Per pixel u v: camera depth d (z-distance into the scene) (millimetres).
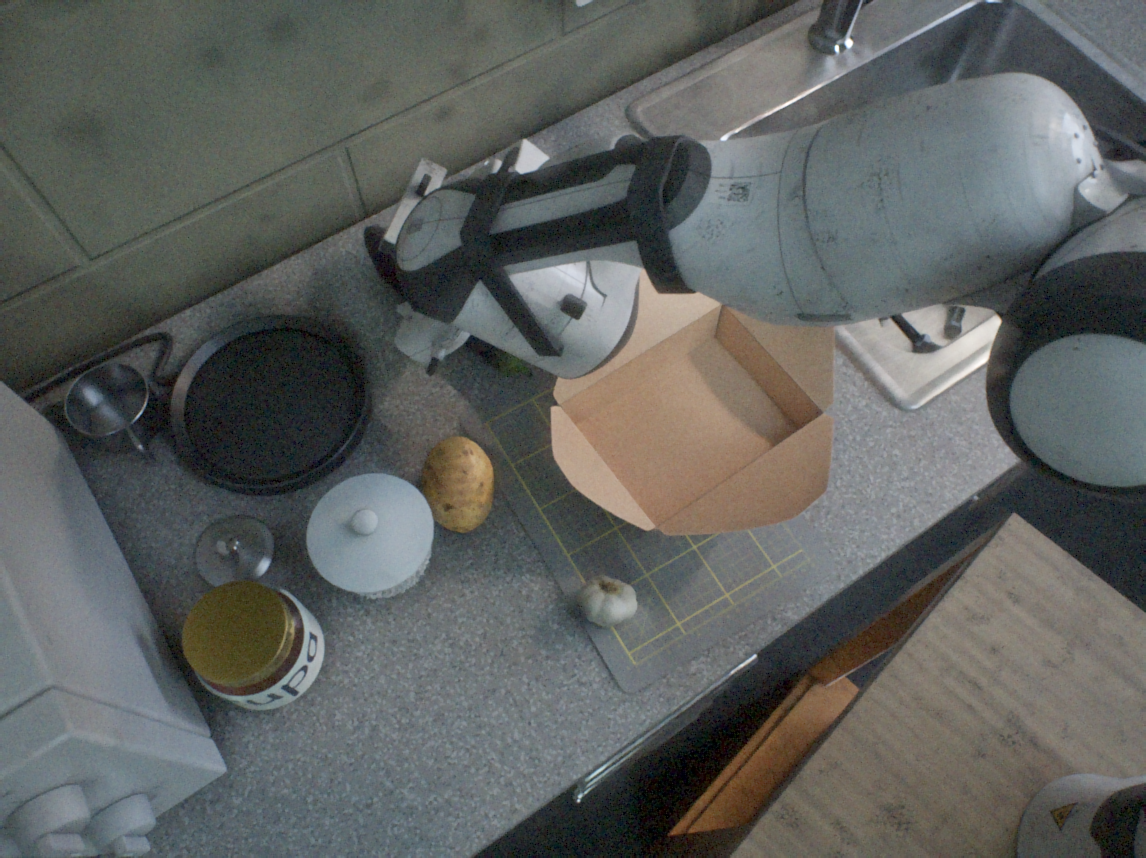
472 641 773
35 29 626
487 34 870
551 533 812
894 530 820
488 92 933
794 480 761
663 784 1567
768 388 869
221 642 670
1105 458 355
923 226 419
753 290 495
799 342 827
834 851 756
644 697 755
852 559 808
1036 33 1104
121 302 868
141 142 744
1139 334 332
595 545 808
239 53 731
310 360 868
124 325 894
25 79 649
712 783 1440
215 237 872
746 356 875
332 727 742
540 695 755
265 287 921
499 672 763
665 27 1015
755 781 1431
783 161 471
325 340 880
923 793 775
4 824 528
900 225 424
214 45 713
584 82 1009
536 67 945
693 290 534
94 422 852
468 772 729
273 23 728
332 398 851
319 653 739
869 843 759
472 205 571
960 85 421
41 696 492
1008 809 771
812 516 824
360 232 952
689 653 769
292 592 789
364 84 831
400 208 772
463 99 920
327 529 737
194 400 849
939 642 830
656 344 848
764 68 1053
